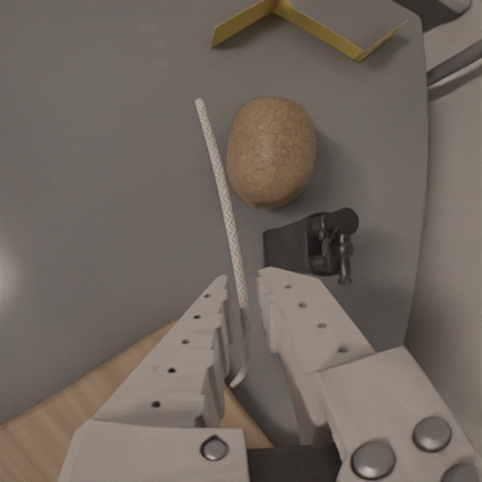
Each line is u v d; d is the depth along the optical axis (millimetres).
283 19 195
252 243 178
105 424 50
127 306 164
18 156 158
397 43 213
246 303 101
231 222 95
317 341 74
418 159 205
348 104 197
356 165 194
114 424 50
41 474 132
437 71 263
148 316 165
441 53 308
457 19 274
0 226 153
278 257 156
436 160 309
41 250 157
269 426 172
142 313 165
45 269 157
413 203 201
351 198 192
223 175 96
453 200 275
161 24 179
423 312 285
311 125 144
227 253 176
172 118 176
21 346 150
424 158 206
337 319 81
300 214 185
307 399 64
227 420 156
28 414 136
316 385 55
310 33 198
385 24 213
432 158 316
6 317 150
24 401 147
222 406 81
